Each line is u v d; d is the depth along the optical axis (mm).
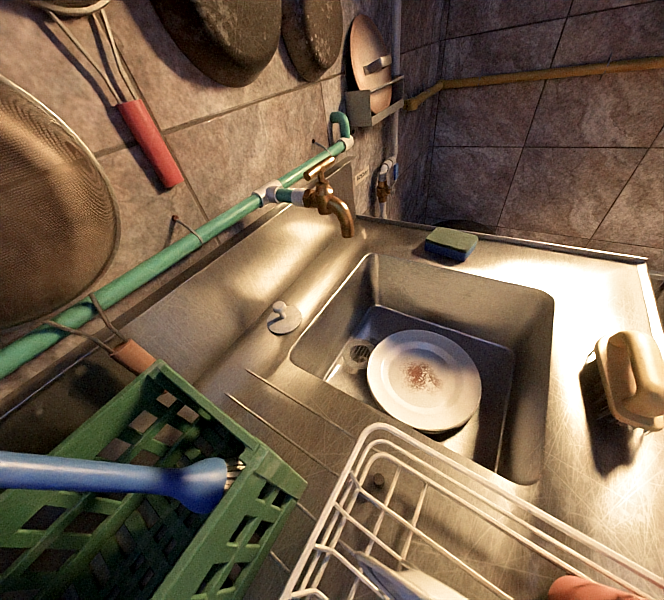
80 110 252
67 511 255
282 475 240
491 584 220
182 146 336
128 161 294
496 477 287
